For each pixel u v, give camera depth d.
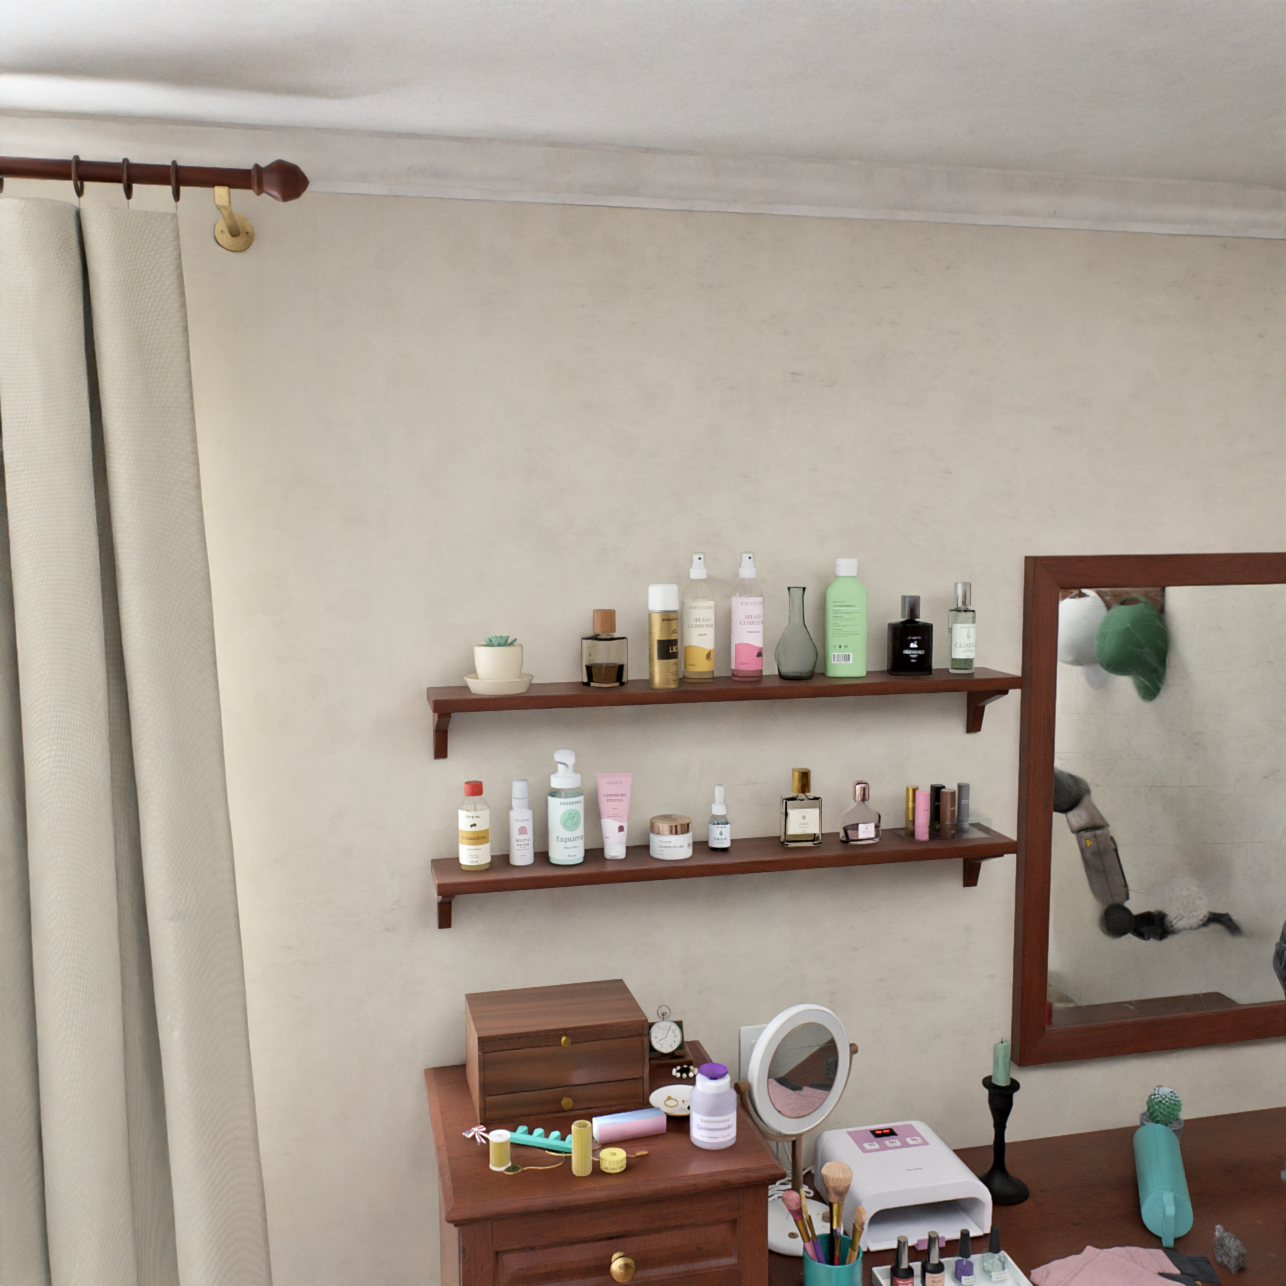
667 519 1.936
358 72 1.490
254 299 1.768
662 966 2.011
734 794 2.008
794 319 1.947
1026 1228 1.915
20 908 1.631
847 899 2.072
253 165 1.575
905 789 2.075
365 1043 1.916
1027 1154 2.133
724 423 1.940
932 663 2.062
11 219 1.465
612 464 1.907
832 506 1.994
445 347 1.833
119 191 1.714
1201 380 2.118
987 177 1.944
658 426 1.917
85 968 1.593
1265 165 1.921
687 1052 1.947
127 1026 1.677
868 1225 1.910
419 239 1.809
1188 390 2.115
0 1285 1.600
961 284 2.003
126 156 1.694
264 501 1.799
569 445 1.889
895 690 1.910
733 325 1.927
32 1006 1.652
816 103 1.613
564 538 1.903
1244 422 2.145
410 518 1.848
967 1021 2.147
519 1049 1.746
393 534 1.845
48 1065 1.616
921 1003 2.124
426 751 1.890
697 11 1.311
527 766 1.927
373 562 1.843
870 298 1.972
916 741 2.070
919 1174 1.895
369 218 1.791
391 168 1.770
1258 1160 2.109
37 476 1.510
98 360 1.541
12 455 1.511
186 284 1.746
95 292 1.522
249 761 1.833
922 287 1.989
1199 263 2.094
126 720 1.639
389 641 1.860
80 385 1.516
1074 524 2.093
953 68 1.486
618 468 1.910
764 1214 1.650
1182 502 2.135
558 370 1.874
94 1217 1.635
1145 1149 2.022
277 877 1.860
